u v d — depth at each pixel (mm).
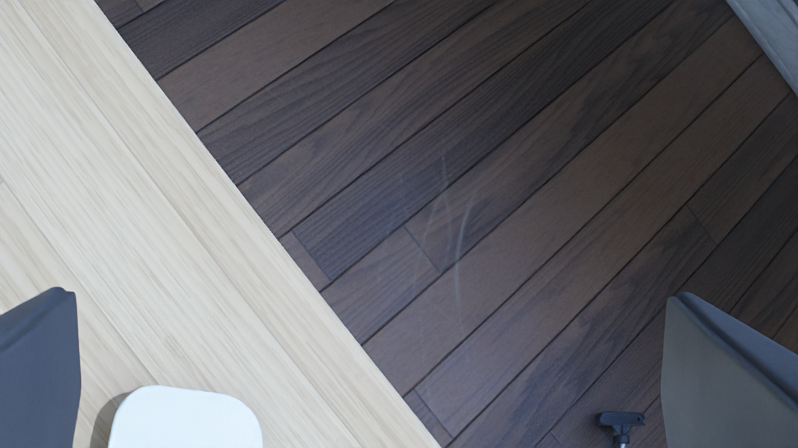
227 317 387
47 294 110
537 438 1414
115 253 377
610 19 1697
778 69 1832
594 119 1619
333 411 393
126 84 397
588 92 1630
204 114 1353
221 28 1400
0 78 377
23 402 98
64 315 110
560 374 1459
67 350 111
